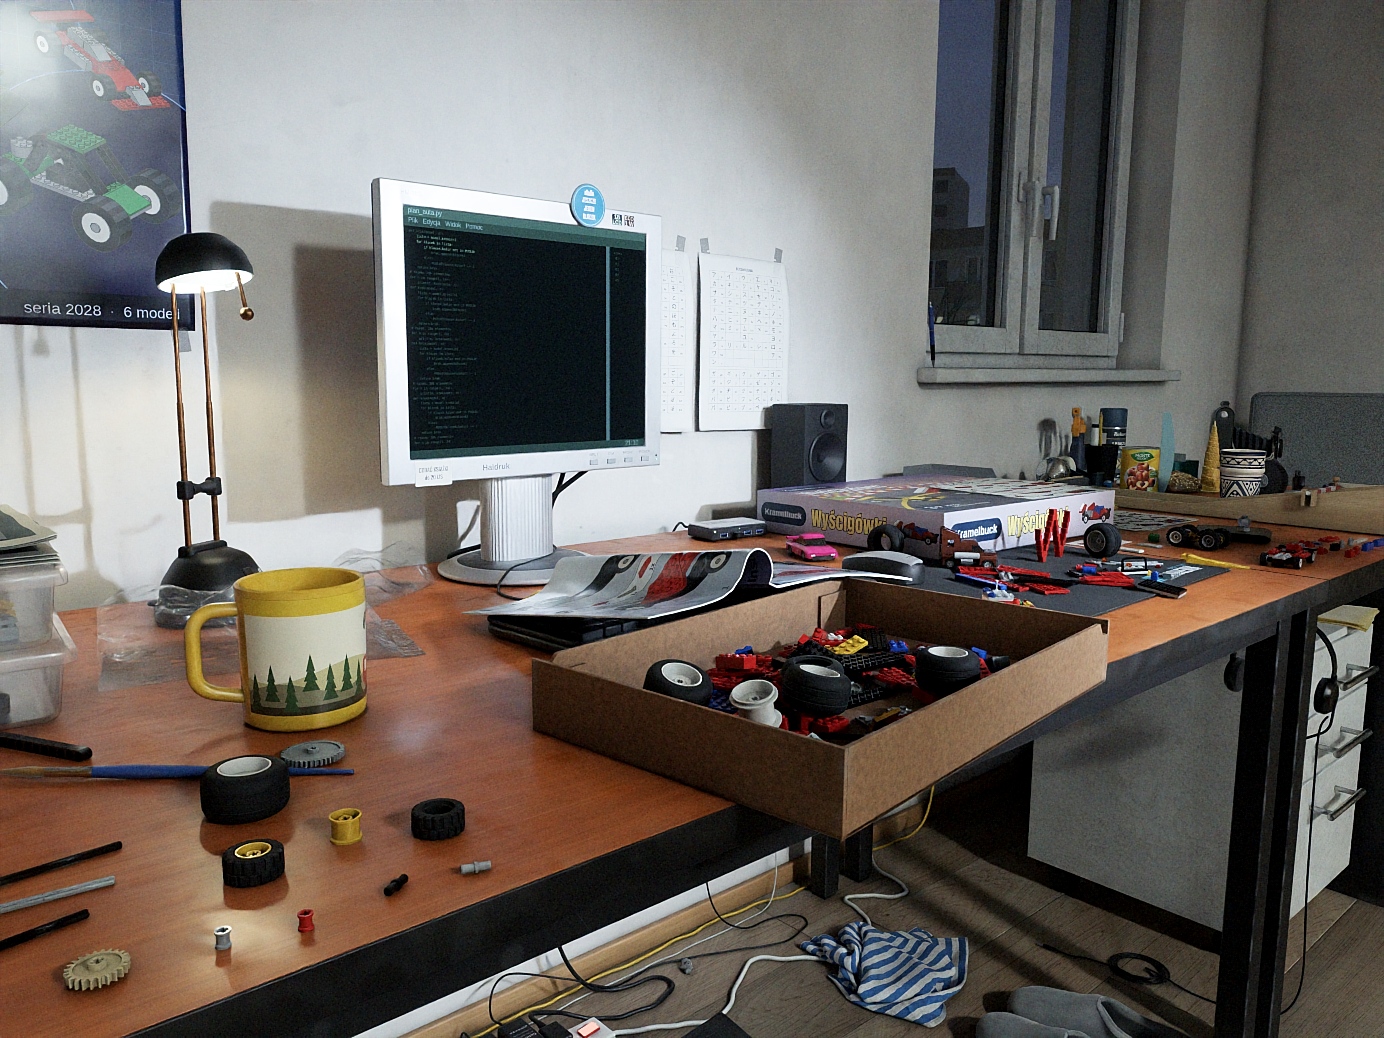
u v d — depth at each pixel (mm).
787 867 2035
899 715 759
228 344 1251
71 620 1092
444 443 1233
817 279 1929
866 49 1949
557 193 1535
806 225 1894
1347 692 1845
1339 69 2984
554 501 1458
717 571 963
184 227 1202
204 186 1214
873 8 1950
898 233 2071
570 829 606
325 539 1357
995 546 1511
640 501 1704
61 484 1150
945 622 997
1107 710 1888
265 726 760
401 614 1127
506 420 1289
